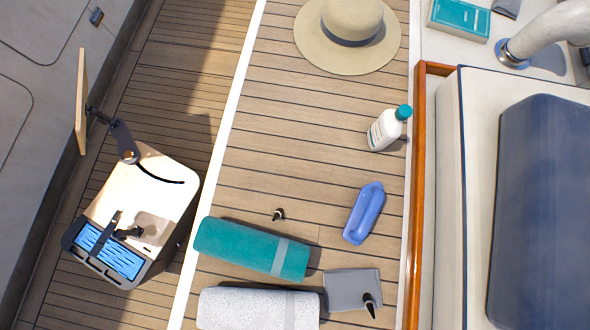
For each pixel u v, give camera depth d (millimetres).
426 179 578
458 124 508
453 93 540
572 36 543
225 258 460
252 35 694
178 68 1345
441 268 480
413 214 535
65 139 1097
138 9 1398
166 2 1483
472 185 456
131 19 1360
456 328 409
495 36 704
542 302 312
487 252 420
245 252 453
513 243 369
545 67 677
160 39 1402
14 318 977
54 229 1096
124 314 1006
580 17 511
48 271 1045
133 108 1275
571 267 321
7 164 875
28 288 1024
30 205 984
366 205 523
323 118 618
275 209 554
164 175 925
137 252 843
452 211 479
